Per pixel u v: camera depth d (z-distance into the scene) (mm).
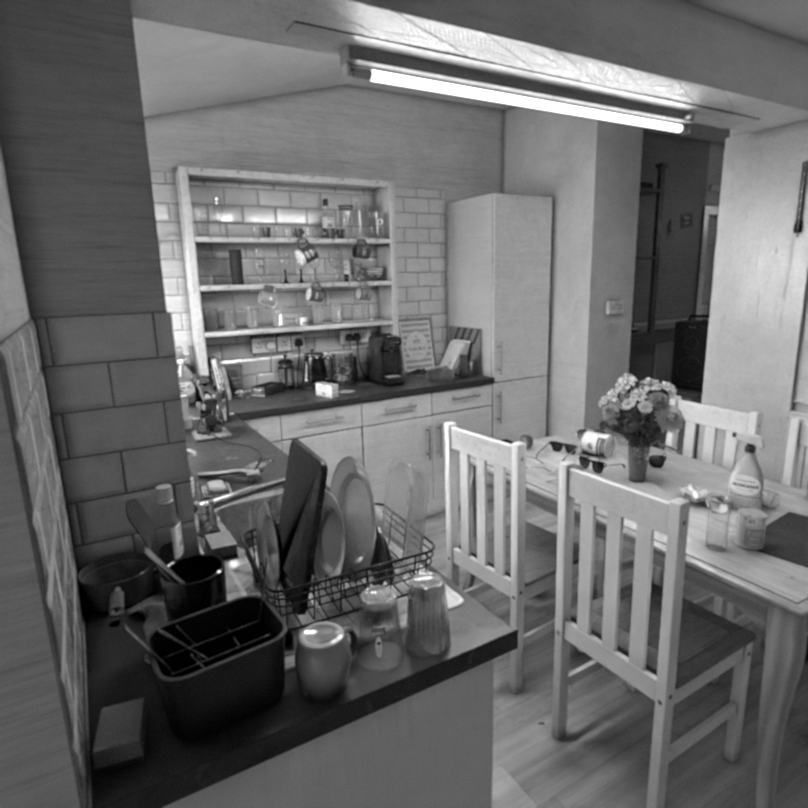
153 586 1262
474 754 1107
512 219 3631
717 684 2187
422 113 3781
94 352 1189
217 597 1017
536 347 3930
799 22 2019
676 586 1466
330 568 1200
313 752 910
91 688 947
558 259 3833
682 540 1443
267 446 2317
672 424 2122
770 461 2774
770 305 2679
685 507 1423
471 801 1127
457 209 3874
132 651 1040
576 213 3647
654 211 4199
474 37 1518
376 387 3523
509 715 2060
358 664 989
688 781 1775
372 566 1095
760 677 2219
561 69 1767
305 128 3410
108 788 757
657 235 3965
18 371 697
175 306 3209
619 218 3657
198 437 2430
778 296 2643
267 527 1229
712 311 2925
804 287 2544
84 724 864
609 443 2558
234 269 3183
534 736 1963
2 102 1049
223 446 2333
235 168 3249
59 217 1124
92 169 1138
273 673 881
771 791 1556
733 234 2782
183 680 791
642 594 1566
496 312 3698
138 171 1179
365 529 1187
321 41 1511
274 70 2761
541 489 2213
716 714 1751
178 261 3176
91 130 1126
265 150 3315
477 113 3996
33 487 666
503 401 3864
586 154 3517
